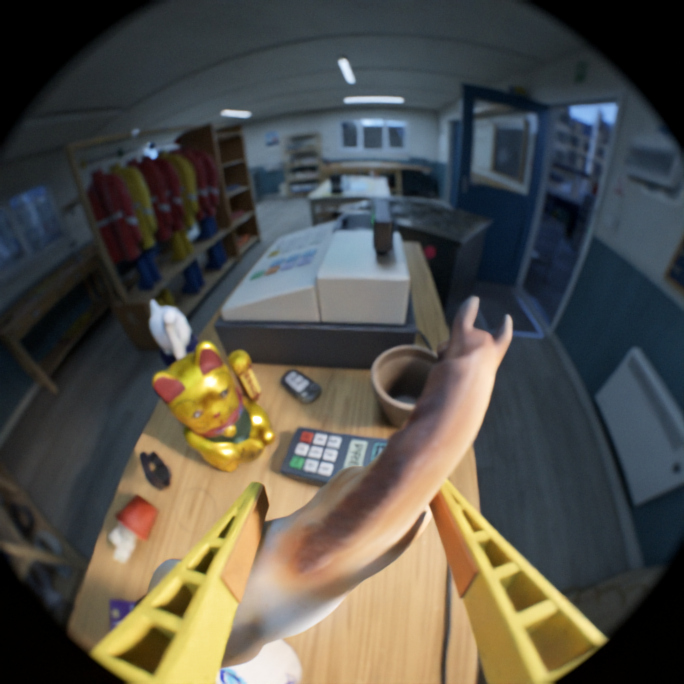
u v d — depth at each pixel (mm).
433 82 2230
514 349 1753
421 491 54
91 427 1370
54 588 424
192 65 1115
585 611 291
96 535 806
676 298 521
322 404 442
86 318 2167
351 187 2889
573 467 1013
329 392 460
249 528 62
